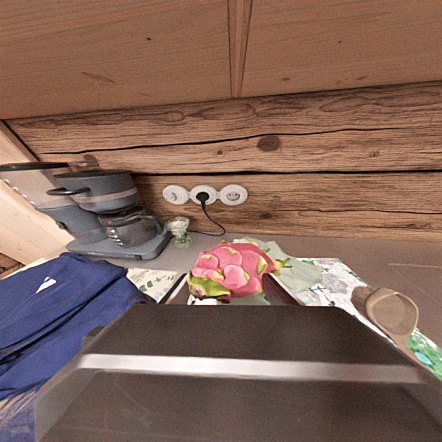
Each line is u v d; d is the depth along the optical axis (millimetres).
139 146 347
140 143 335
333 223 433
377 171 341
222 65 157
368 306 216
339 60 156
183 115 287
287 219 440
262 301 270
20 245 777
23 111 281
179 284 96
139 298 263
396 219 393
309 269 339
